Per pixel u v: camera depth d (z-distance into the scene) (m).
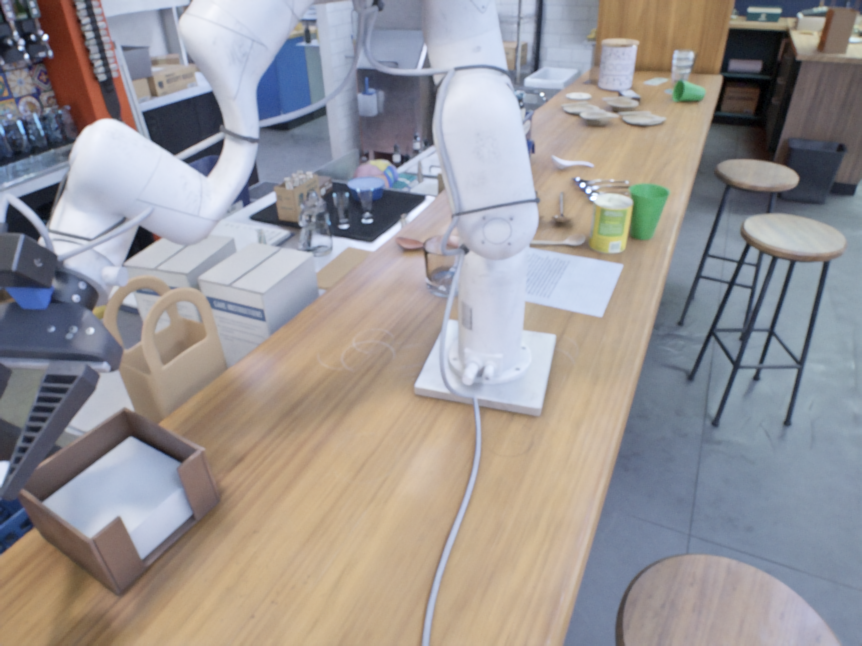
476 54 0.629
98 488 0.658
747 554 1.805
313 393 0.869
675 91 2.320
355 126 5.093
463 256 0.704
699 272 2.722
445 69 0.610
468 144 0.605
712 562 0.955
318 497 0.705
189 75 3.543
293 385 0.886
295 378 0.900
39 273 0.473
